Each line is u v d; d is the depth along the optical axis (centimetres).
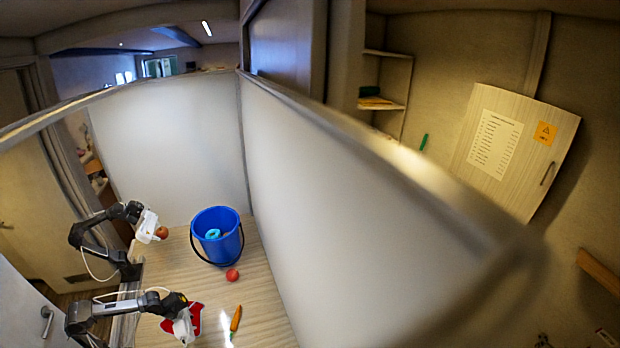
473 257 7.8
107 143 93.8
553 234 55.6
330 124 19.4
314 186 31.0
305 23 34.0
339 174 23.4
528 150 60.1
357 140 15.8
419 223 13.4
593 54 31.5
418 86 123.4
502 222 7.4
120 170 103.4
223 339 76.1
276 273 92.4
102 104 84.1
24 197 86.5
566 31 38.1
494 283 5.0
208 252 104.0
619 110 27.5
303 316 55.2
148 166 109.7
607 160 33.8
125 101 89.0
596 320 30.3
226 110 113.2
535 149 57.1
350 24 27.9
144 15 86.7
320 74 36.8
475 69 83.8
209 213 116.8
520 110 60.6
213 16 101.2
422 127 127.4
